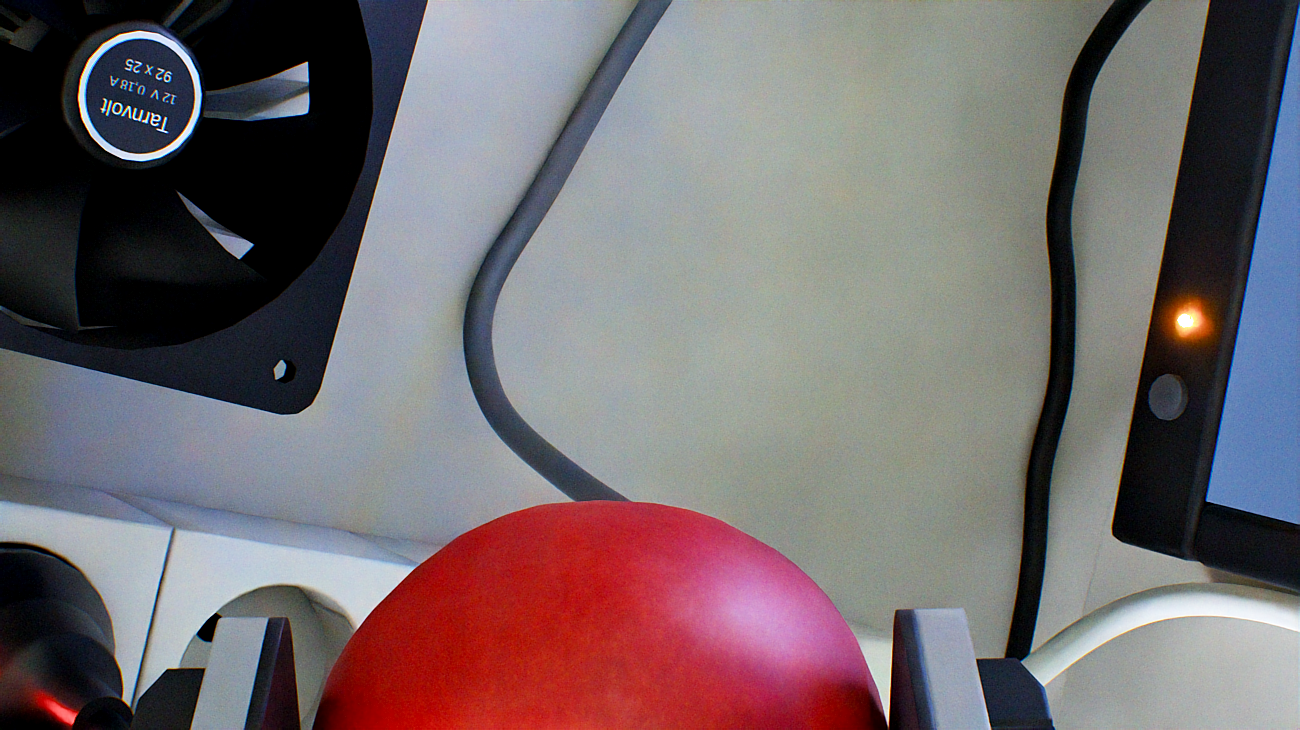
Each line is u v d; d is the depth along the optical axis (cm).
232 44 43.2
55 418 47.5
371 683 24.5
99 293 42.9
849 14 56.6
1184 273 47.6
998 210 59.8
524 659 23.6
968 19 58.5
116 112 40.8
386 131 43.5
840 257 57.4
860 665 25.6
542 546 24.8
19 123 40.3
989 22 58.9
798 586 25.4
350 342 50.7
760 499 57.1
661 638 23.8
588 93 52.4
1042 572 61.5
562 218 53.1
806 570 58.1
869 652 54.2
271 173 43.9
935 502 60.0
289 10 43.8
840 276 57.5
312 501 50.7
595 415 54.3
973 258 59.6
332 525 51.1
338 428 50.8
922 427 59.5
